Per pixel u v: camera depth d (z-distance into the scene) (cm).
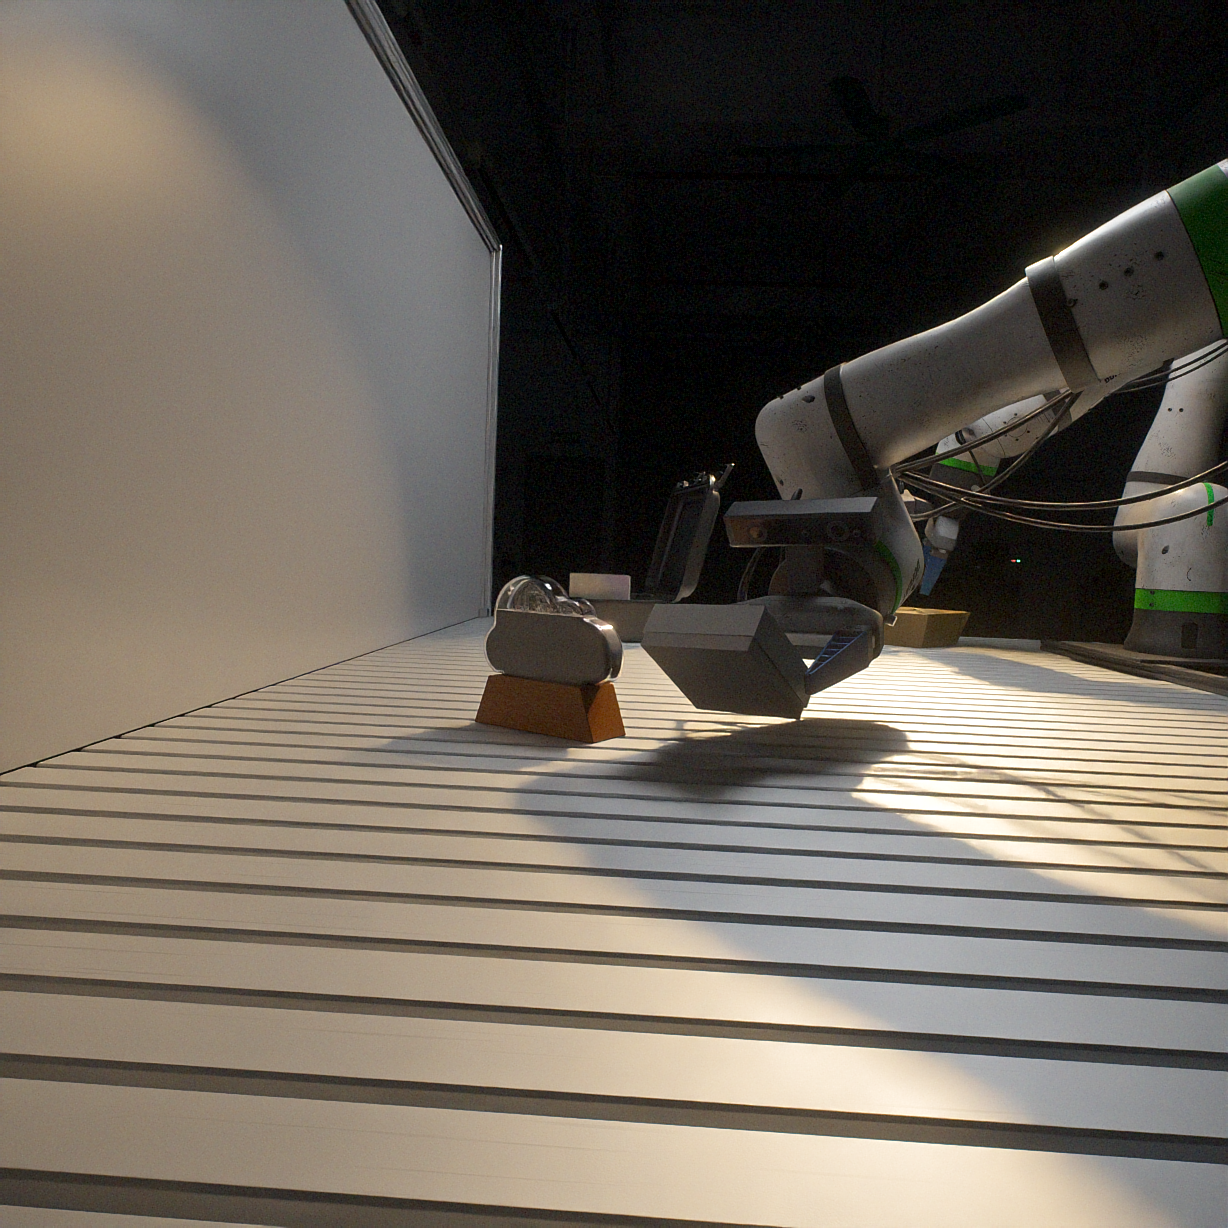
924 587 159.4
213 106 73.8
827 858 43.8
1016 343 74.1
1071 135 595.1
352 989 29.1
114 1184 20.1
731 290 1067.1
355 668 104.0
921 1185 20.9
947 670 125.2
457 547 167.6
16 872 38.1
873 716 85.1
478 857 42.0
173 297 69.1
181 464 71.3
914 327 1064.6
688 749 67.3
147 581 67.3
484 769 58.9
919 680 113.1
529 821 47.9
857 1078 25.2
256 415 83.9
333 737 66.7
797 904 37.8
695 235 1014.2
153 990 28.9
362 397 112.5
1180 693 111.0
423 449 141.5
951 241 825.4
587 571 1108.2
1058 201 881.9
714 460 1085.6
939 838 47.7
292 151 89.2
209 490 75.8
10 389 52.5
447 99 278.5
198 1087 24.4
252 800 49.8
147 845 42.2
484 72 603.3
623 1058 25.7
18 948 31.0
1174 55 574.3
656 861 42.4
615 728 70.5
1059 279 71.9
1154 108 577.0
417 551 140.6
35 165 53.7
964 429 146.2
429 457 145.3
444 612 159.7
